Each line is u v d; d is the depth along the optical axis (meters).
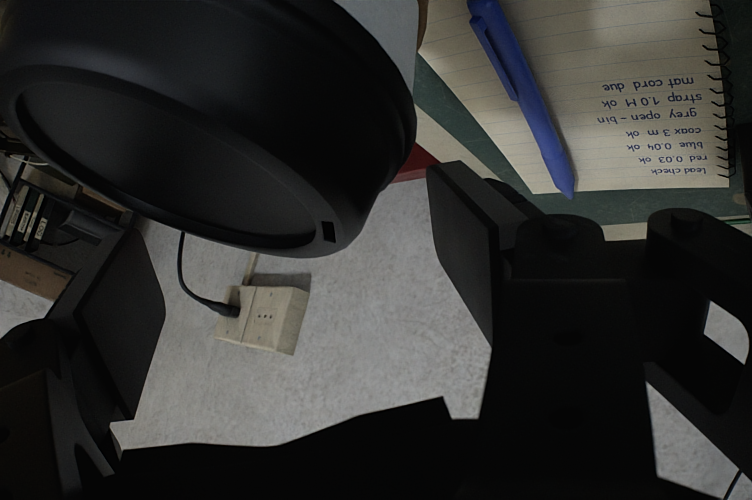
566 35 0.147
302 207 0.066
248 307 0.706
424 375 0.497
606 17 0.133
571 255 0.060
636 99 0.164
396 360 0.529
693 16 0.118
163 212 0.090
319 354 0.615
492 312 0.079
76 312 0.069
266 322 0.662
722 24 0.119
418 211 0.590
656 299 0.061
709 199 0.223
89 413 0.066
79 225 1.103
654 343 0.064
